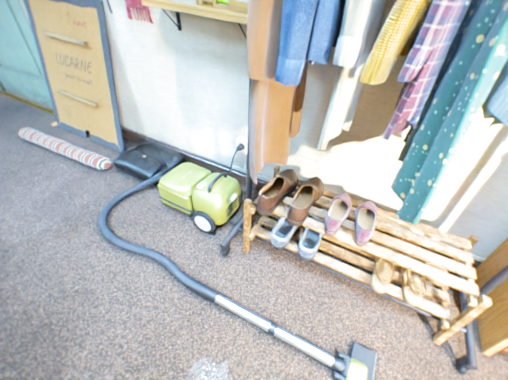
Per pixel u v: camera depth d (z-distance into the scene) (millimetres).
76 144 1686
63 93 1616
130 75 1453
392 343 921
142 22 1227
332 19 507
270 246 1199
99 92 1522
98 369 788
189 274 1055
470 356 827
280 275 1088
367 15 474
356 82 633
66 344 830
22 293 939
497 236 1047
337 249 1054
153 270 1054
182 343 862
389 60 493
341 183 1235
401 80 482
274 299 1006
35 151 1590
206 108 1345
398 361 878
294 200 971
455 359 899
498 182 937
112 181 1443
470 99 461
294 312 974
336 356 873
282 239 999
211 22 1079
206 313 943
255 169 754
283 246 1027
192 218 1287
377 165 1105
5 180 1374
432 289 952
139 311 927
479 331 977
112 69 1411
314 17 508
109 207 1262
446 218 1100
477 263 1143
